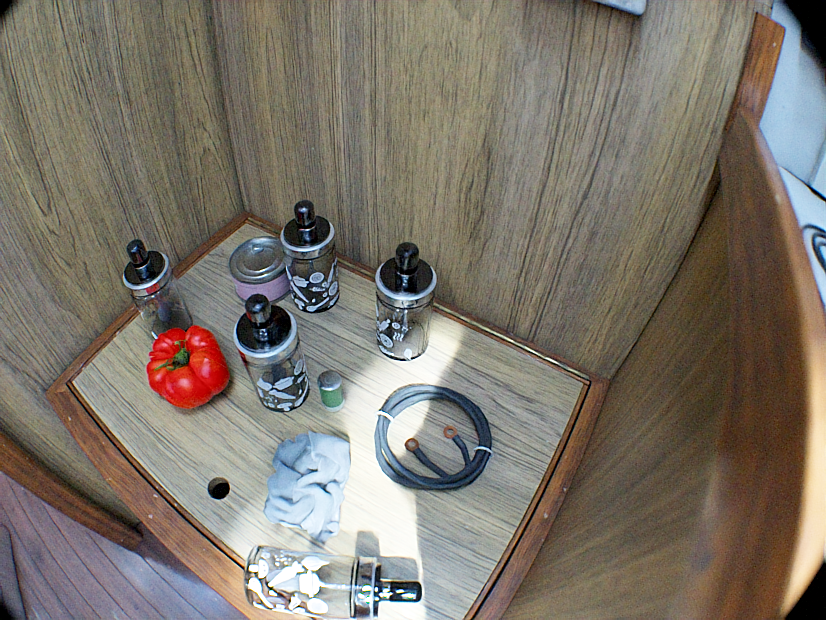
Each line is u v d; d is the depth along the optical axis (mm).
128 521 764
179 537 400
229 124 631
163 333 501
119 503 725
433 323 606
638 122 330
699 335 249
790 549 57
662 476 203
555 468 473
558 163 406
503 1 320
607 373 545
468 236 534
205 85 560
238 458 470
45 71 324
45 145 377
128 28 395
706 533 105
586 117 357
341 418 511
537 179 432
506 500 447
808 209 218
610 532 235
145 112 493
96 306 555
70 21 315
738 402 130
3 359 417
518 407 524
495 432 502
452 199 510
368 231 625
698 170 321
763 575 62
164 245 636
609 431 406
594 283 472
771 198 153
